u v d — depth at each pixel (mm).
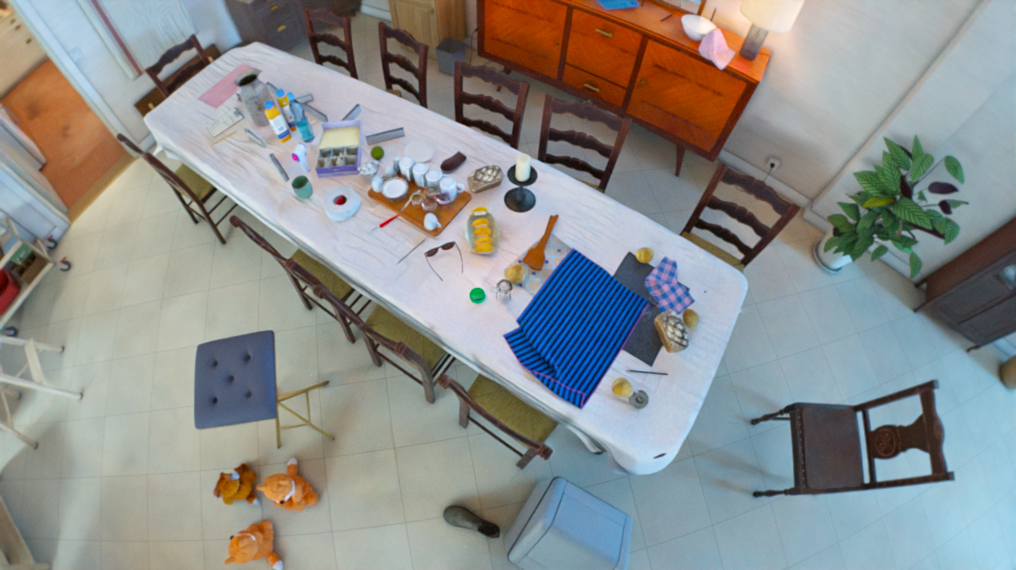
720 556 1941
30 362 2036
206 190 2442
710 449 2205
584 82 2890
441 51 3365
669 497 2097
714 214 2920
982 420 2164
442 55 3401
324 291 1589
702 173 3094
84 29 2246
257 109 2142
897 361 2402
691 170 3104
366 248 1877
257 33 3274
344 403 2325
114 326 2502
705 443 2221
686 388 1595
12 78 3960
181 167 2533
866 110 2125
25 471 2003
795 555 1909
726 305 1752
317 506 2071
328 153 2088
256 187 2035
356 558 1959
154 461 2120
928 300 2433
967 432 2137
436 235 1900
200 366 1587
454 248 1881
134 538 1908
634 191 2995
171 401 2290
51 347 2301
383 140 2163
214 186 2481
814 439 1757
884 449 1589
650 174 3072
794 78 2308
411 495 2114
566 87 3004
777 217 2926
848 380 2356
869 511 1977
